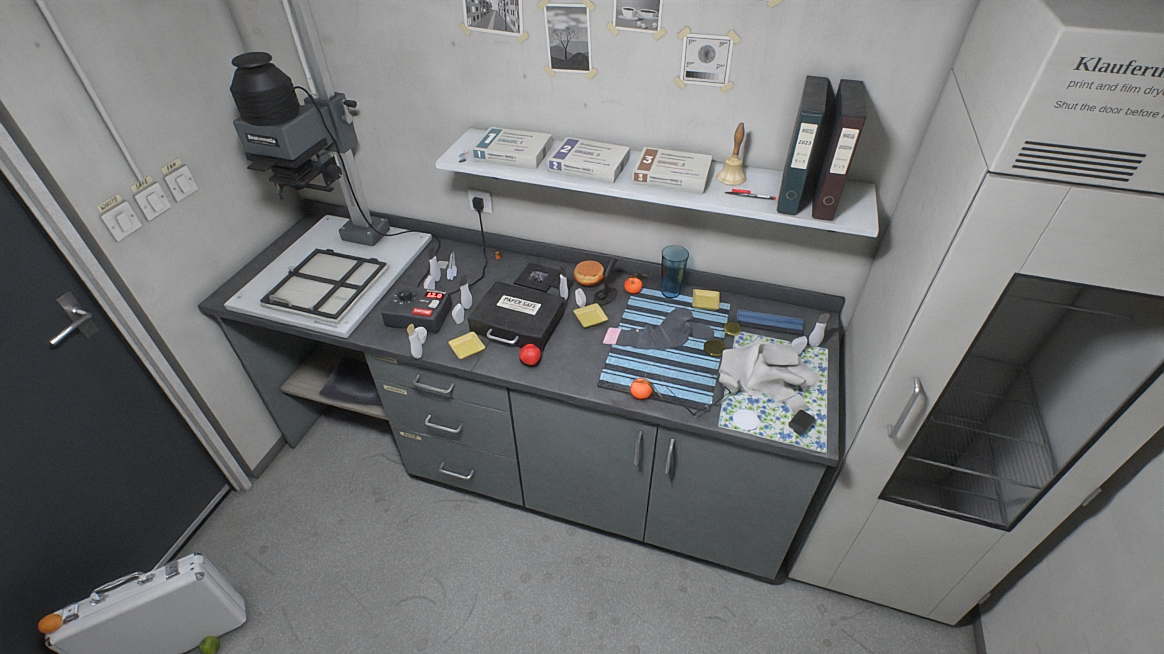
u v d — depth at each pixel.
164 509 2.143
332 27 1.851
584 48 1.652
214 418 2.210
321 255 2.132
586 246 2.103
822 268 1.873
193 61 1.839
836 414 1.641
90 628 1.713
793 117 1.603
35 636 1.796
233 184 2.069
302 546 2.258
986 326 1.247
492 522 2.322
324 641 2.012
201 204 1.964
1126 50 0.887
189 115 1.862
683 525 2.005
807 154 1.418
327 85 1.857
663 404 1.672
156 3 1.699
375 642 2.008
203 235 1.995
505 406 1.873
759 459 1.661
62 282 1.668
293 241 2.267
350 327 1.883
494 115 1.877
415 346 1.770
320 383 2.434
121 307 1.776
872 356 1.578
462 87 1.848
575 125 1.814
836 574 2.019
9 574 1.691
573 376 1.752
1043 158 1.011
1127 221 1.036
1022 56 1.012
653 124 1.736
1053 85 0.942
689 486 1.848
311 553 2.238
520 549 2.241
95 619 1.715
